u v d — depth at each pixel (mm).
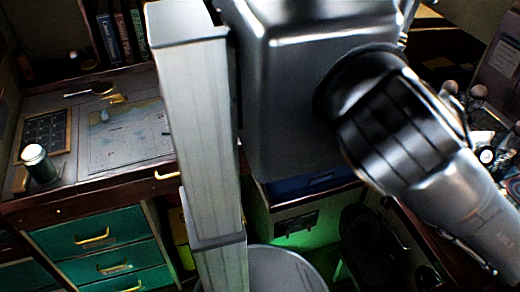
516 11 930
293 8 364
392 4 374
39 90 1236
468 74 1685
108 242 1124
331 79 372
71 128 1106
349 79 355
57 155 1016
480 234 386
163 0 476
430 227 1102
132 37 1457
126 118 1127
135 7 1197
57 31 1331
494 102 1060
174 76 419
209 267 744
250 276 1305
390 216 1264
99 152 1021
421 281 1127
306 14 353
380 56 358
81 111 1166
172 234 1372
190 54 405
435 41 1937
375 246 1177
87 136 1071
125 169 978
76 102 1203
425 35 1917
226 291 870
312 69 367
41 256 1062
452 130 307
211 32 403
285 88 375
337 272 1465
